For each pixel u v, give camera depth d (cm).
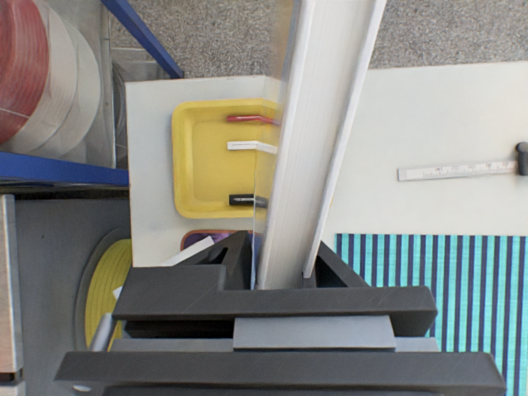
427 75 39.3
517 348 39.7
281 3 15.8
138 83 41.9
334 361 7.2
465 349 40.1
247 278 13.1
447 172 39.2
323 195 10.2
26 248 52.1
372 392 6.9
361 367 7.0
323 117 9.1
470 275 39.7
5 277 47.5
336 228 40.8
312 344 7.7
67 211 62.5
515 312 39.5
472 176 39.4
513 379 39.9
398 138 39.9
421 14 112.9
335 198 40.7
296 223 10.9
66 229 62.0
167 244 42.4
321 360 7.2
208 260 11.8
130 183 42.5
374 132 40.0
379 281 40.5
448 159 39.6
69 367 7.8
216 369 7.3
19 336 49.0
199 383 7.2
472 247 39.6
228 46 118.0
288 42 9.8
